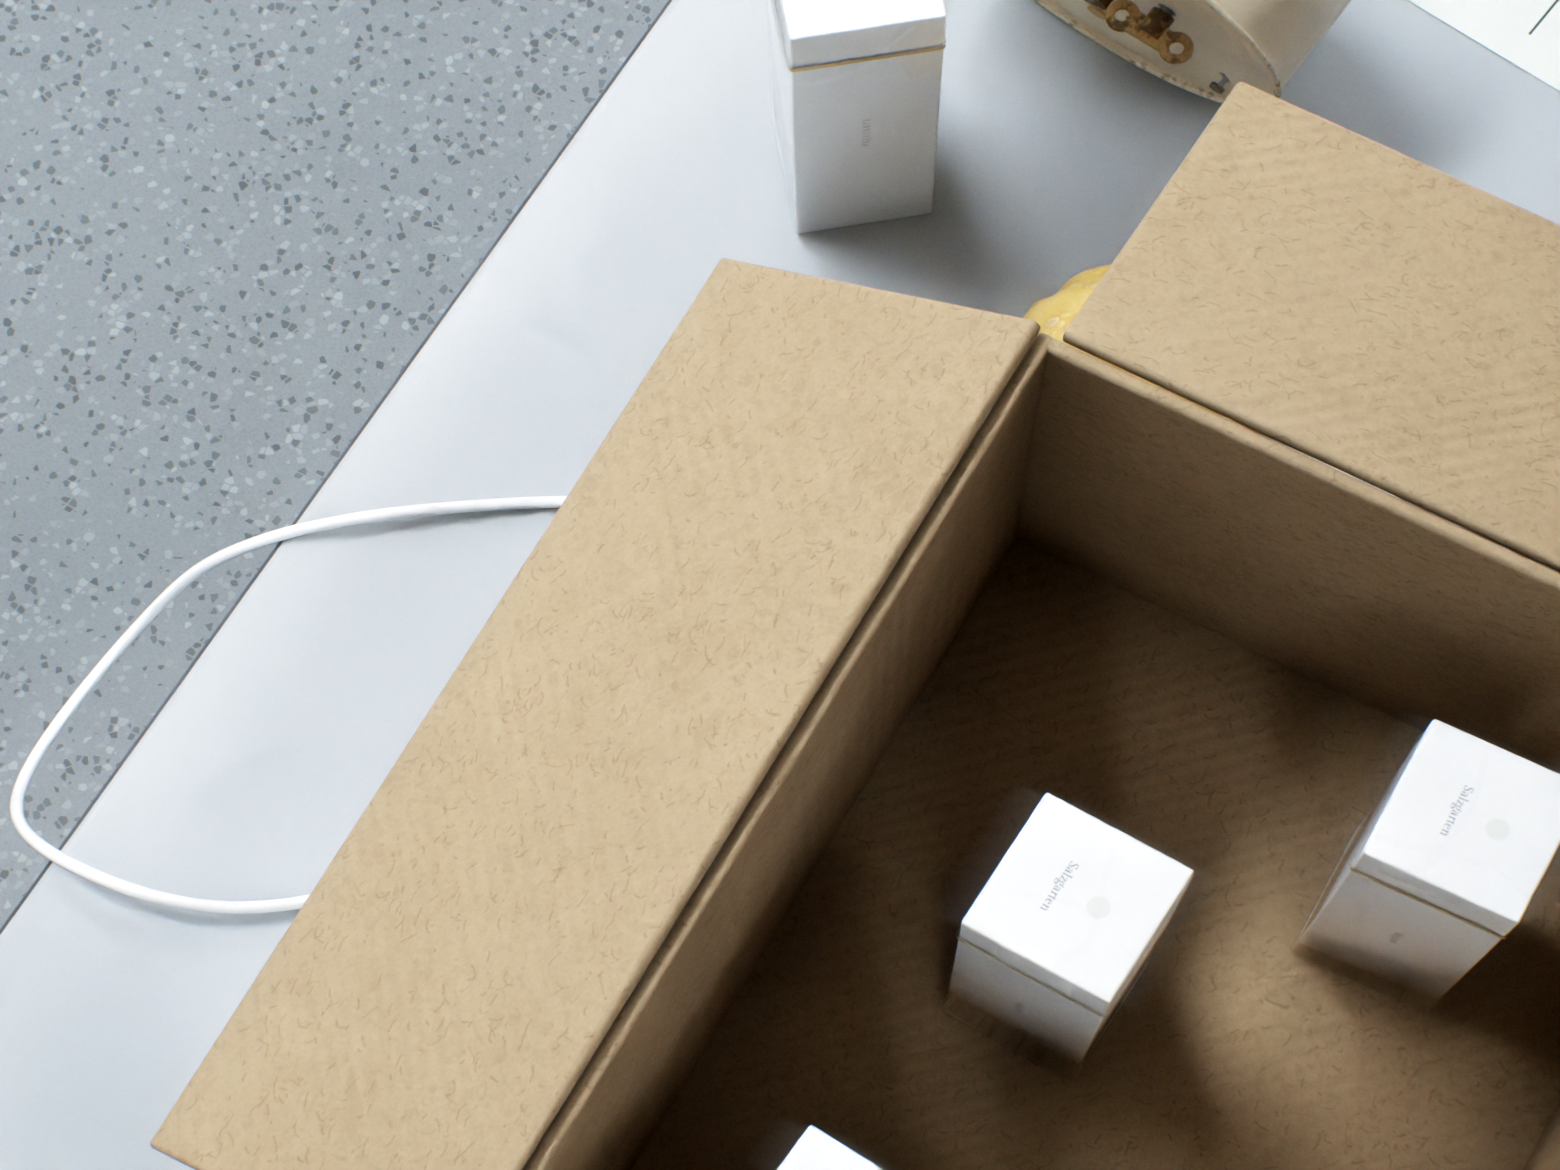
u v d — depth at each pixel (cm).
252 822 97.2
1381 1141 94.0
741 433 86.3
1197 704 97.4
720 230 101.9
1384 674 94.1
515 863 82.7
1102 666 97.7
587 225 102.0
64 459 195.0
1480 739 83.2
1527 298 86.4
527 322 101.2
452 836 84.1
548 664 85.5
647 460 87.5
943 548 85.4
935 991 95.2
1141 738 97.1
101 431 195.5
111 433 195.4
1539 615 84.2
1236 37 95.0
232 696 98.2
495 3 202.4
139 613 192.5
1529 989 95.0
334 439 195.1
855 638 81.8
